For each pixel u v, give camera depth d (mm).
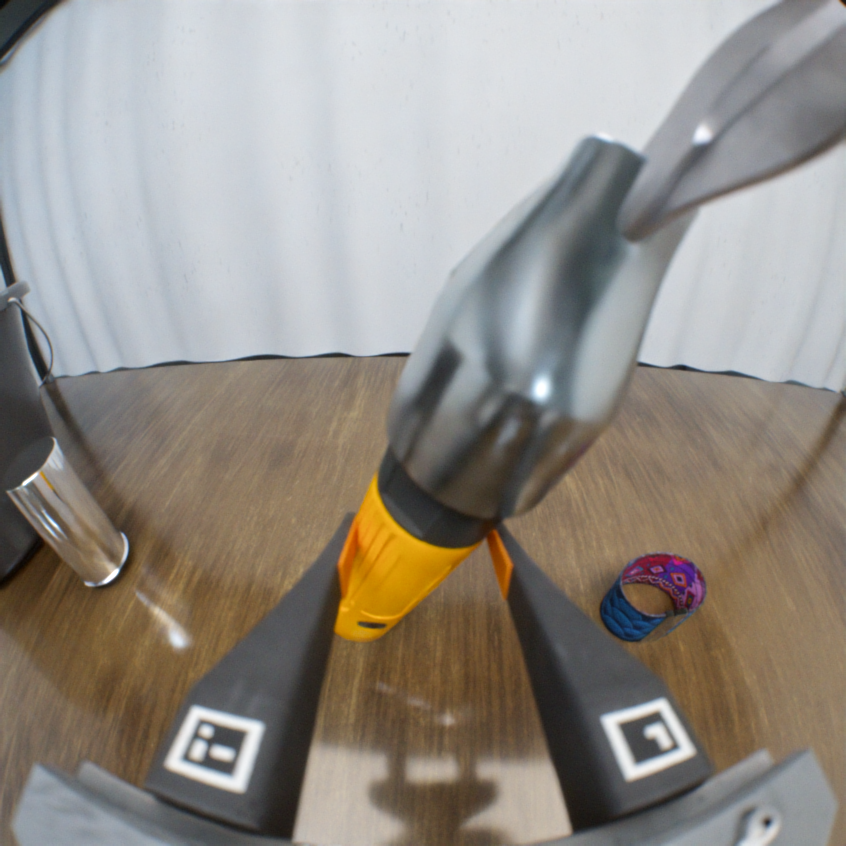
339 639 211
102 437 382
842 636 138
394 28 249
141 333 509
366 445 365
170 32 198
